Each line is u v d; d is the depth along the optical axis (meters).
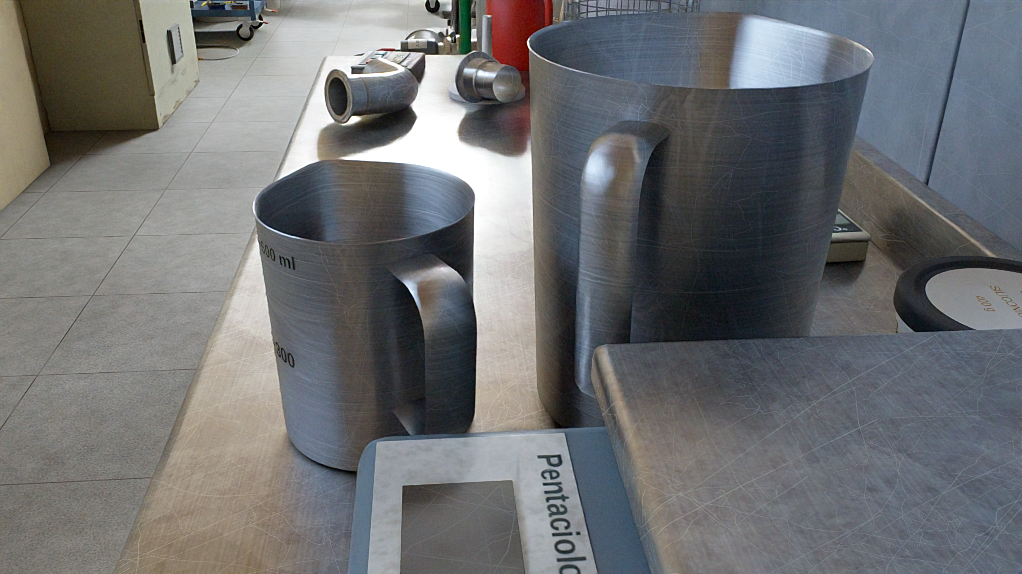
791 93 0.325
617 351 0.304
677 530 0.227
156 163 3.419
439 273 0.340
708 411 0.273
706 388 0.284
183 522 0.370
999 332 0.318
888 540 0.225
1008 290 0.404
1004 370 0.296
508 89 0.895
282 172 0.739
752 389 0.284
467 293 0.338
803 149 0.339
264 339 0.501
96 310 2.396
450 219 0.422
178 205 3.051
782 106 0.326
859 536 0.226
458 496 0.277
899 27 0.615
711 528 0.228
